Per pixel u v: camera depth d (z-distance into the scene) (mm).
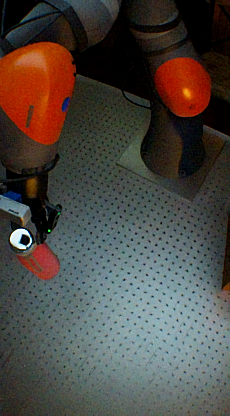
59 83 420
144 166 1182
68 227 1101
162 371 857
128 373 861
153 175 1162
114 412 804
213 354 868
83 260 1038
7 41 456
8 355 897
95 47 2828
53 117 450
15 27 434
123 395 829
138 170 1176
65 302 975
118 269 1017
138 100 1362
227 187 1131
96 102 1367
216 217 1079
